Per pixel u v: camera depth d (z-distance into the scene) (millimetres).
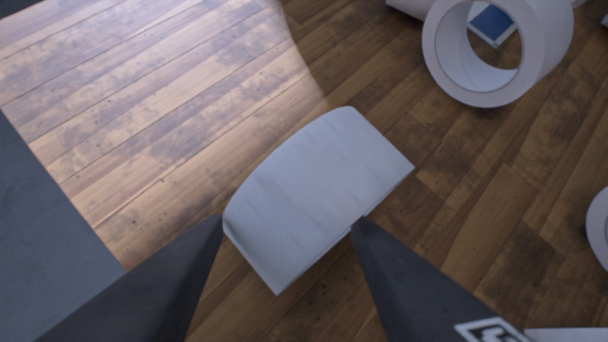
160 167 253
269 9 340
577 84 360
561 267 265
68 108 263
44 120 256
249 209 159
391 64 331
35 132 251
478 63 328
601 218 260
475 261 257
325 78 312
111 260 1011
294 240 151
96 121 262
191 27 316
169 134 266
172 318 97
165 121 270
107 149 253
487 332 84
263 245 160
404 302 98
